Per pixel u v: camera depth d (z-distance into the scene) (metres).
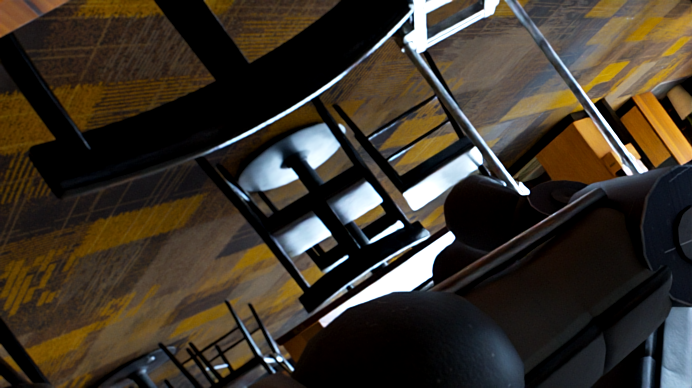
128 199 2.401
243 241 3.517
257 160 2.739
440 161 2.876
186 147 0.868
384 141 3.557
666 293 0.074
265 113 0.915
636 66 6.007
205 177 2.633
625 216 0.074
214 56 0.894
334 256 3.137
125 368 4.031
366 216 4.612
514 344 0.063
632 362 0.084
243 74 0.907
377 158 2.813
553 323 0.066
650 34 5.294
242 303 4.532
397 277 2.791
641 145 7.314
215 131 0.889
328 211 2.294
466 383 0.056
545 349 0.063
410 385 0.053
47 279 2.514
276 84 0.919
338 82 2.652
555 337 0.065
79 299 2.848
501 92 4.116
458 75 3.409
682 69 7.813
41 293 2.577
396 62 2.826
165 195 2.552
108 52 1.704
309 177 2.929
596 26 4.191
